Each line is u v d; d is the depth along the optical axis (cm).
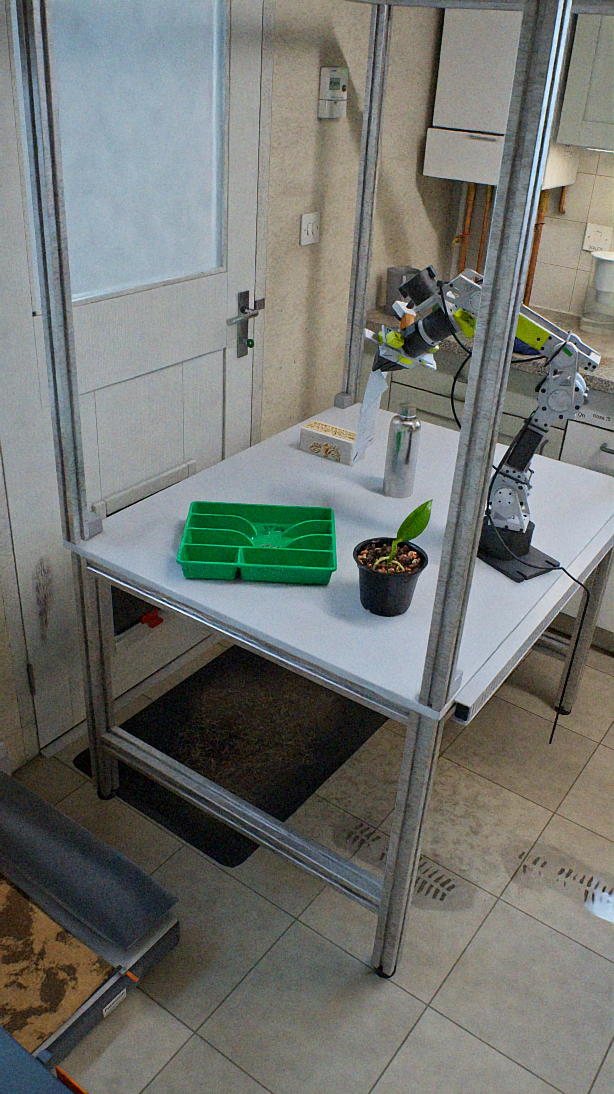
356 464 221.3
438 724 146.4
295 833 182.6
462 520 124.4
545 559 182.5
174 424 230.8
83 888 173.2
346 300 276.0
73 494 173.9
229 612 161.4
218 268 222.9
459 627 134.1
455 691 144.1
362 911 192.9
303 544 180.1
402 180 278.7
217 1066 161.3
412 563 161.6
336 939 186.4
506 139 99.6
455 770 232.7
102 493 217.5
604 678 270.8
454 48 260.3
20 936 172.6
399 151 271.6
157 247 205.1
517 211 102.1
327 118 237.3
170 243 208.1
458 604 129.6
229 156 211.8
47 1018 158.1
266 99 215.4
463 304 161.6
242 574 169.8
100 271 193.7
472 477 119.7
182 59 191.6
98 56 173.9
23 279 176.1
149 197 197.8
